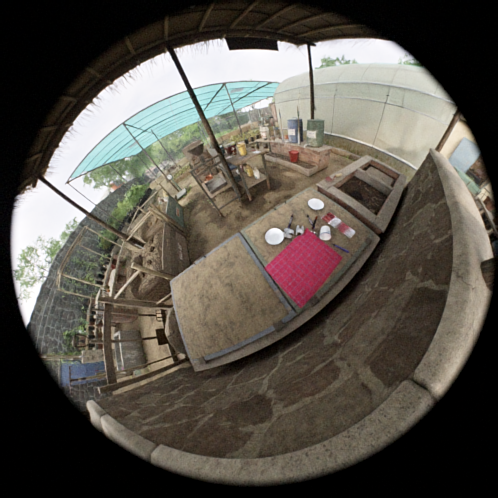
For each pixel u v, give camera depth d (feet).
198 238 6.360
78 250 4.857
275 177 7.470
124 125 3.280
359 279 1.927
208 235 6.230
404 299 0.501
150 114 4.842
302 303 1.740
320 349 0.990
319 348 1.028
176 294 2.493
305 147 5.907
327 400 0.272
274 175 7.638
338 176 3.148
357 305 1.254
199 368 1.467
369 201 2.785
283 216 2.818
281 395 0.528
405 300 0.480
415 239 0.787
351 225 2.155
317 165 6.230
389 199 2.155
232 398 0.674
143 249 4.768
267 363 1.371
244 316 1.884
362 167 3.484
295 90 5.208
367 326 0.712
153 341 3.605
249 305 1.974
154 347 3.405
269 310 1.838
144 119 4.966
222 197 7.815
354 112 3.557
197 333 1.865
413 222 1.035
